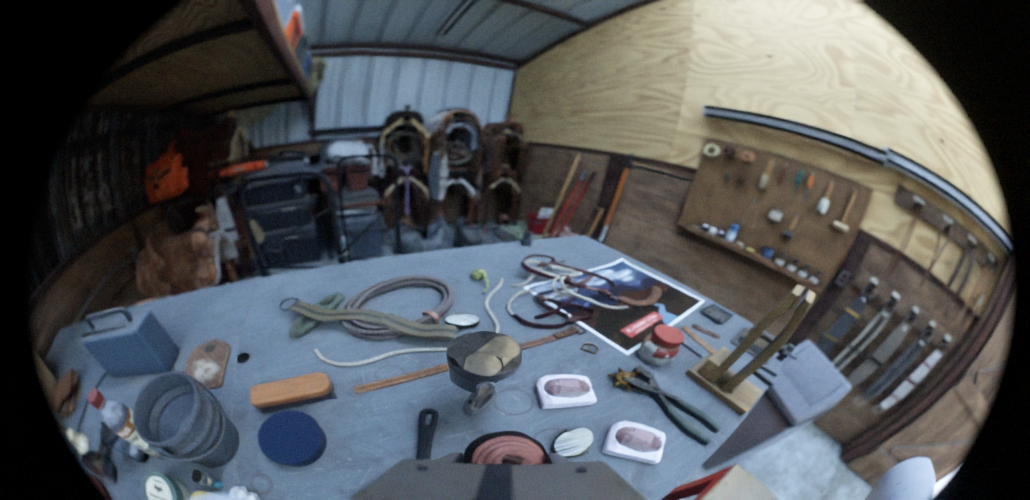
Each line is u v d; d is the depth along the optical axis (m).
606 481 0.104
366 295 0.631
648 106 1.761
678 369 0.551
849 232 0.931
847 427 0.916
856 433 0.833
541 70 2.497
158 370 0.272
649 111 1.777
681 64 1.338
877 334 0.843
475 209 3.175
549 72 2.419
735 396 0.453
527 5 1.386
